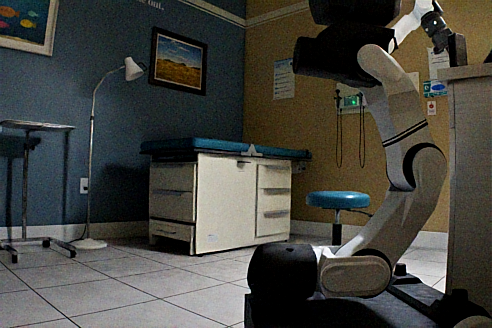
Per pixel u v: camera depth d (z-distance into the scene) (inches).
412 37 122.32
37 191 105.45
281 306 38.70
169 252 105.47
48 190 108.02
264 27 167.61
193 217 100.94
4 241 92.39
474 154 43.02
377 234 41.05
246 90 172.84
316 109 147.39
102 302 59.39
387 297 45.19
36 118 105.46
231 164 111.04
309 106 149.63
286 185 129.62
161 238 118.61
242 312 58.51
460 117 44.36
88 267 82.28
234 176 111.89
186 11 148.96
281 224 127.25
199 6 154.17
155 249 108.92
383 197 127.22
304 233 147.29
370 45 40.61
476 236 42.24
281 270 38.99
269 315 37.66
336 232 82.16
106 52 122.90
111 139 124.52
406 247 41.31
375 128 130.56
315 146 146.86
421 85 119.93
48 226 107.10
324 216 142.43
